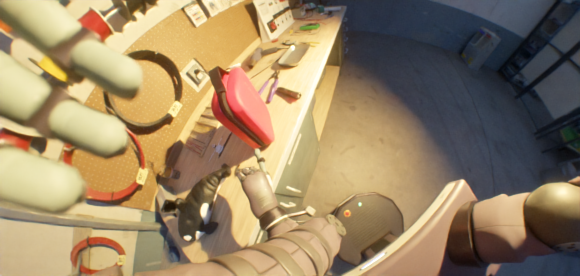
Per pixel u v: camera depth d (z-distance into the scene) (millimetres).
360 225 769
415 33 1645
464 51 1079
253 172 278
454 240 116
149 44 318
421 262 138
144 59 329
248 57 921
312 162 1003
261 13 735
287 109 540
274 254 78
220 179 446
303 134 640
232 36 745
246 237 362
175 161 631
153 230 486
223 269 51
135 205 392
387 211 748
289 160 549
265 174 293
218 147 527
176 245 517
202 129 656
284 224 216
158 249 491
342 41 1289
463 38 960
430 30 1365
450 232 134
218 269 50
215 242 375
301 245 102
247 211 402
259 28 935
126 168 357
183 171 580
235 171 482
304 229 136
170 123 582
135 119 377
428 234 160
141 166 412
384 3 1457
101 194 214
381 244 606
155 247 474
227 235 379
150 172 487
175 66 445
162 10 288
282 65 673
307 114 627
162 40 366
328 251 115
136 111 374
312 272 81
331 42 724
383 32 2071
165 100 507
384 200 789
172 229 445
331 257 114
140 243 383
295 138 516
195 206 373
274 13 852
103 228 204
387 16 1681
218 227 400
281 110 547
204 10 465
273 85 615
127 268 251
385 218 732
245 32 828
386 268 163
